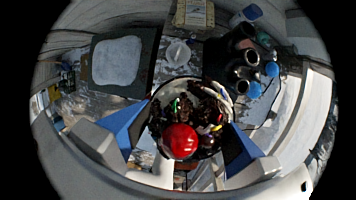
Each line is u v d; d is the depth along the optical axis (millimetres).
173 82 80
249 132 642
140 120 51
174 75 322
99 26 360
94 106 1205
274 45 249
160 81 330
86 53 842
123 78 477
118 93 540
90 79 488
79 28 226
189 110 62
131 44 408
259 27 235
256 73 286
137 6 254
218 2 193
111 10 223
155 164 291
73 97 1118
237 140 51
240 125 993
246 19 156
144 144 483
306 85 175
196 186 1691
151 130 70
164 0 224
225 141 62
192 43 274
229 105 73
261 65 296
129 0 184
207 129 56
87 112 1250
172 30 260
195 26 213
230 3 176
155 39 436
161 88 83
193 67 312
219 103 60
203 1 165
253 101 358
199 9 180
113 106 1203
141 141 475
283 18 84
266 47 261
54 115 1113
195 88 73
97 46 386
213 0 190
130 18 375
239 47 263
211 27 207
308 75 154
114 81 480
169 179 247
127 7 243
